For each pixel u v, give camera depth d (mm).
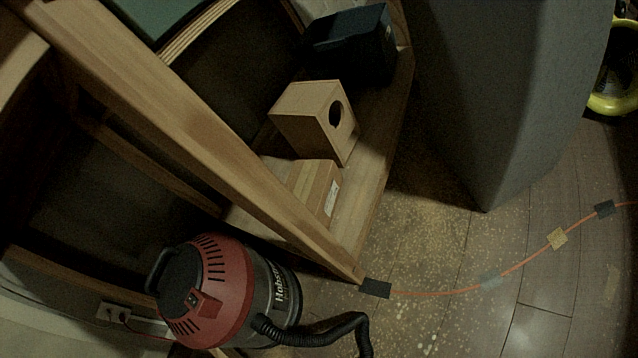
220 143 209
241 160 232
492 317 391
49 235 489
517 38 160
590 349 162
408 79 710
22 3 60
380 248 663
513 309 364
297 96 577
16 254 362
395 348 501
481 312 415
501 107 273
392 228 669
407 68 689
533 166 356
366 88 753
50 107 398
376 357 516
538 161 343
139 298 657
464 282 477
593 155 303
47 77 195
